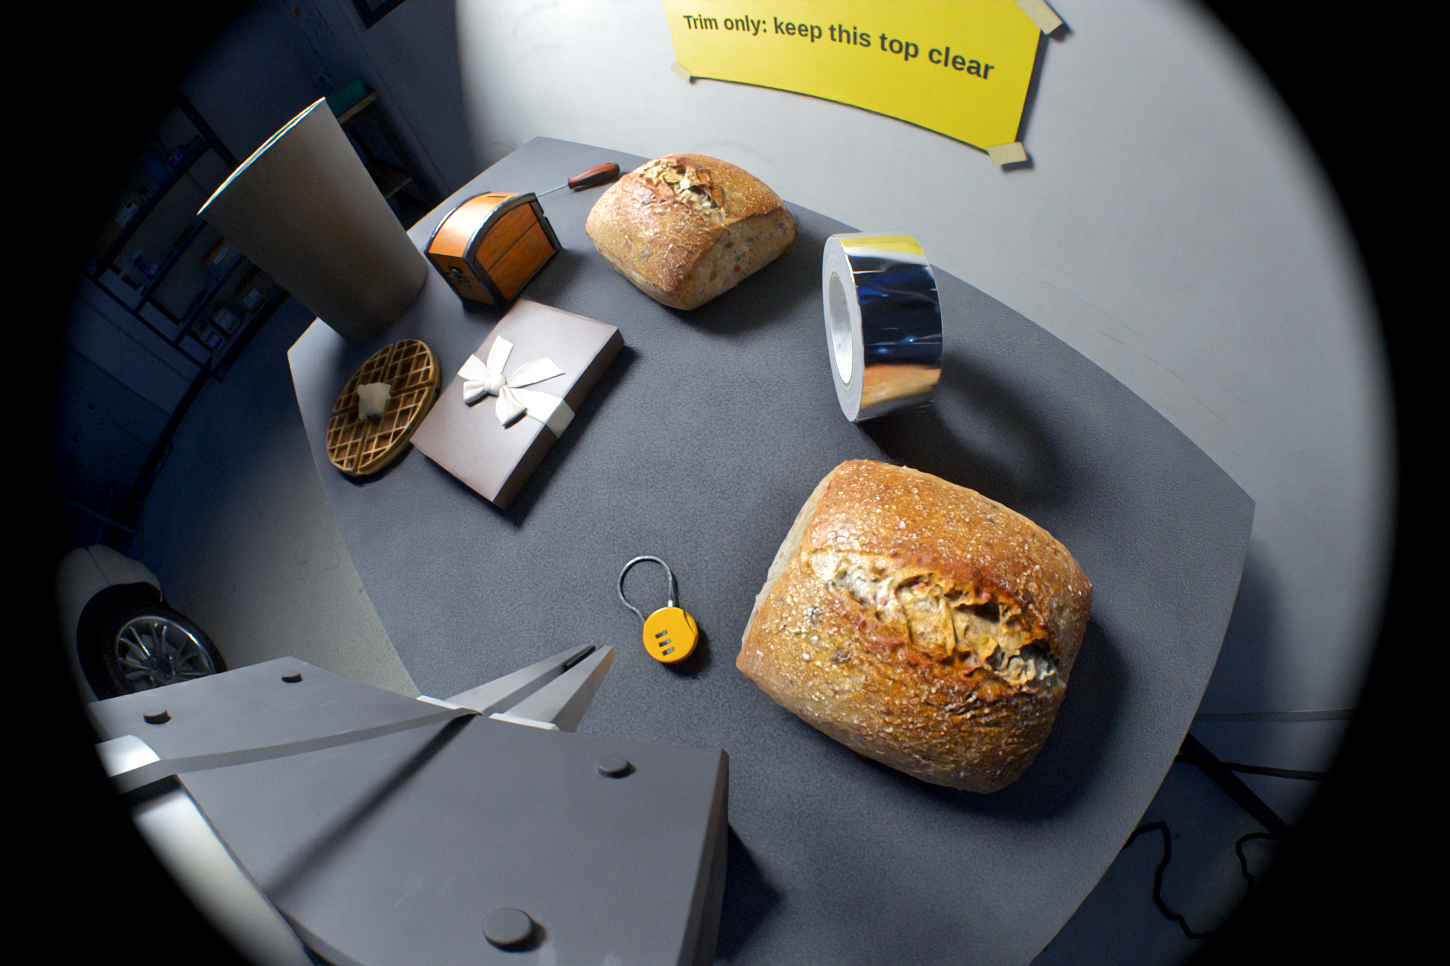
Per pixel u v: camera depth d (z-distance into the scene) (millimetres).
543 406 368
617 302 443
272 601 1254
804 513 269
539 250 473
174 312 1726
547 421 362
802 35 316
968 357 359
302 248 338
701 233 356
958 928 187
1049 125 245
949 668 182
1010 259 382
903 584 205
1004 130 276
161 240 1382
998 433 328
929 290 236
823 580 227
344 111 1086
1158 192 213
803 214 463
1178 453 290
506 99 730
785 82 380
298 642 1167
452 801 56
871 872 219
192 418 2047
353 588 1219
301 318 2058
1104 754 217
